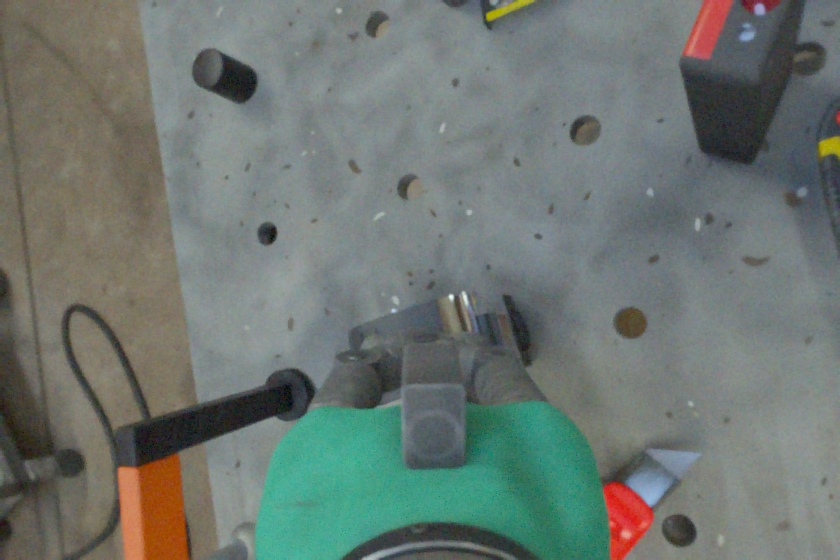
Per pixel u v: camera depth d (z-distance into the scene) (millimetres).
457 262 374
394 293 389
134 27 1683
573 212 348
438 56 383
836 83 302
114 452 1641
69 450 1684
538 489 166
